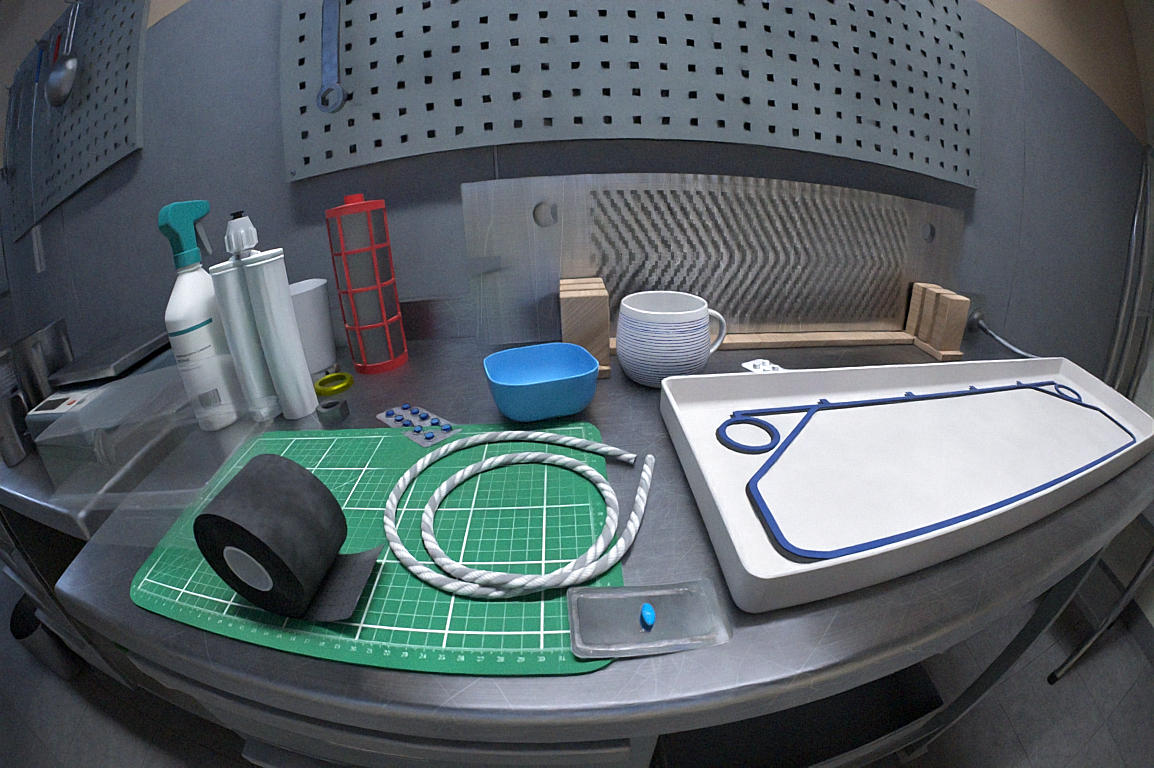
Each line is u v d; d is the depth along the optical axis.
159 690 0.601
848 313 0.555
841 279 0.535
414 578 0.237
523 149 0.536
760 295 0.542
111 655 0.534
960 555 0.210
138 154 0.451
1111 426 0.283
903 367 0.399
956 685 0.735
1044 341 0.691
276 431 0.392
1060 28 0.330
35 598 0.376
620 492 0.310
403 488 0.306
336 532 0.221
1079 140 0.459
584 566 0.239
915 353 0.517
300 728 0.184
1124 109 0.365
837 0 0.412
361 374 0.522
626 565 0.248
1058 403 0.351
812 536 0.248
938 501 0.255
